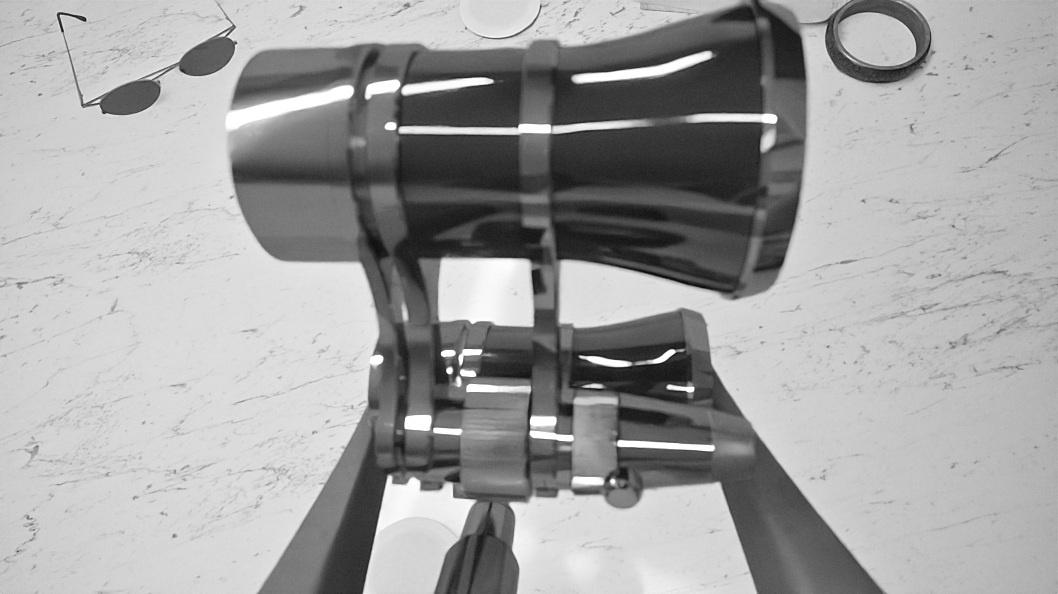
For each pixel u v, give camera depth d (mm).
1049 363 422
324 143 69
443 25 553
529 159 67
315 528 104
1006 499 398
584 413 84
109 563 433
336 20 565
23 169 543
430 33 552
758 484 103
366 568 113
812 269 456
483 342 122
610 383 115
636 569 404
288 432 451
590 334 122
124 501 446
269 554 426
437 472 87
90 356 483
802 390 430
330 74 71
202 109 547
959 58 499
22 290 506
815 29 519
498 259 80
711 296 456
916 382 425
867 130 487
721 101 62
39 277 509
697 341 113
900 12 508
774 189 61
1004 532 393
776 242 65
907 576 390
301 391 460
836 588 84
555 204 69
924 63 501
